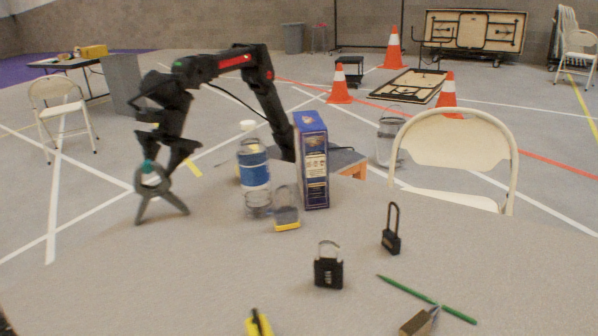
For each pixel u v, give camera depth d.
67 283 0.600
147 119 0.655
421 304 0.522
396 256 0.624
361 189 0.848
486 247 0.626
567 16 4.725
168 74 0.719
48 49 17.045
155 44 11.584
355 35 7.502
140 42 12.029
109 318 0.526
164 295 0.570
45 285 0.594
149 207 0.831
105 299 0.564
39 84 2.762
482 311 0.497
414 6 6.552
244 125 0.671
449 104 3.374
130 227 0.758
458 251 0.623
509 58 5.985
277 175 0.943
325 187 0.754
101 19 12.898
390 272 0.589
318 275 0.556
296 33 7.725
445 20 6.034
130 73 3.922
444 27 6.096
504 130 1.143
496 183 2.210
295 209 0.704
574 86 4.365
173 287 0.586
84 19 13.654
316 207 0.775
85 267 0.640
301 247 0.664
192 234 0.723
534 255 0.593
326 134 0.695
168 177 0.736
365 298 0.542
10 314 0.527
